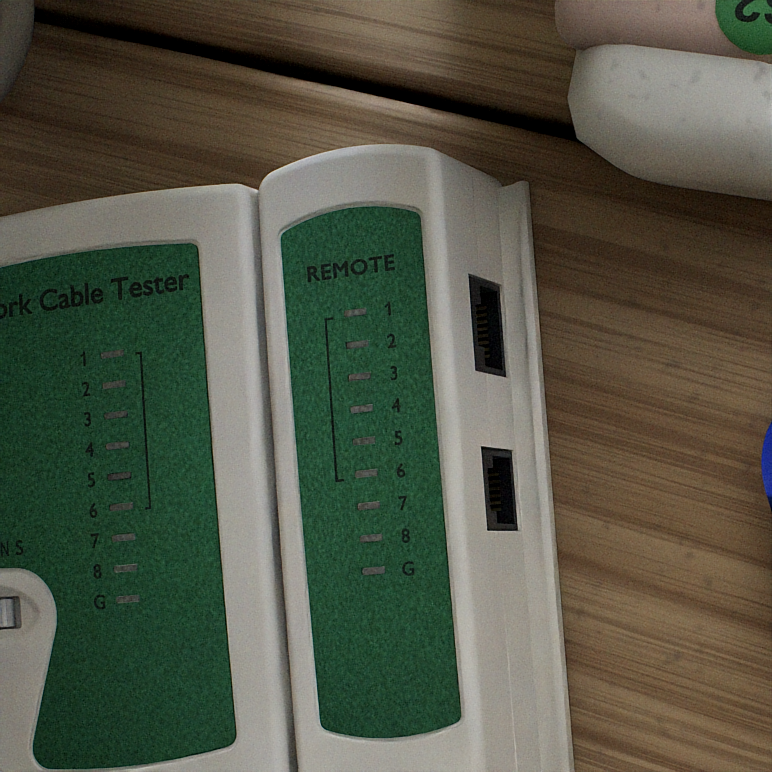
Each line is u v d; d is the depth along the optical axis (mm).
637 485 295
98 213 294
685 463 293
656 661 294
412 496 277
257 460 285
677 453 294
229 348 287
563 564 298
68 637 294
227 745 285
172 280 290
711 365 292
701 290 293
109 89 325
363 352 280
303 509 282
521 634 292
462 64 306
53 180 327
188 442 288
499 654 283
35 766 295
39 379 296
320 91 313
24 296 298
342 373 281
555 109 301
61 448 295
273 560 285
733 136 258
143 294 291
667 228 295
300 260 284
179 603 288
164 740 288
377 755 278
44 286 297
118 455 292
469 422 281
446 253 278
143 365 291
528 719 292
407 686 277
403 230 279
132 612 290
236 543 285
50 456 295
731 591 291
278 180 285
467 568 276
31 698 295
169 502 289
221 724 285
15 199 329
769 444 270
